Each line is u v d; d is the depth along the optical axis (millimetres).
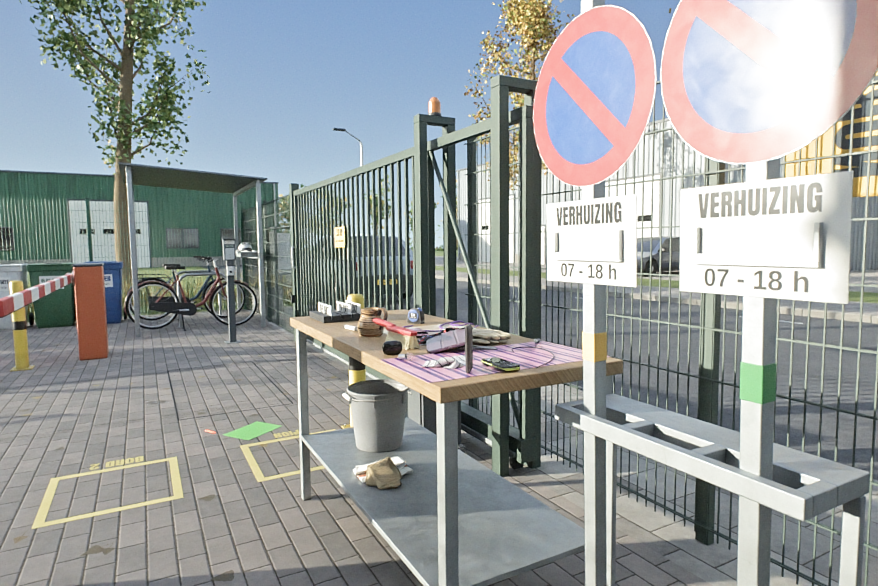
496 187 2783
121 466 3076
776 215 922
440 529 1378
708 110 1017
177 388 4769
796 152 2357
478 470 2192
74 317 8811
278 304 8496
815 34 850
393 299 4312
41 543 2282
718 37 989
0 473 2999
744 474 988
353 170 4929
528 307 2811
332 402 4294
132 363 5820
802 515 897
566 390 4575
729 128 983
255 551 2206
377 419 2361
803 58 868
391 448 2409
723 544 2222
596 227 1287
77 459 3187
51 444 3436
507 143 2767
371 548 2219
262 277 8306
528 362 1561
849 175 824
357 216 4937
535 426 2975
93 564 2127
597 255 1275
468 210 3693
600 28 1233
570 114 1336
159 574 2057
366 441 2390
